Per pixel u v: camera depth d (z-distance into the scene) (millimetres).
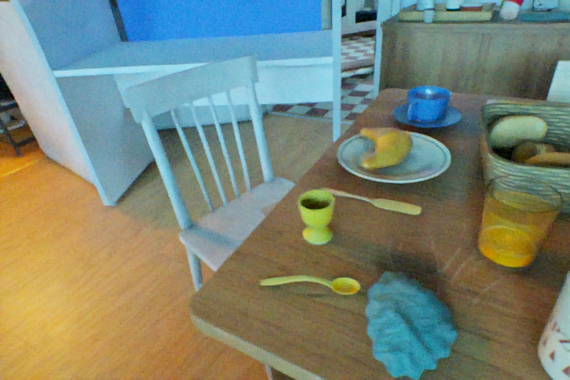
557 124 638
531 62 1575
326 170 657
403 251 466
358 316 388
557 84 862
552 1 1751
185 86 927
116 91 1973
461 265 439
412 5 1957
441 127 775
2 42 1971
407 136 636
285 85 1890
